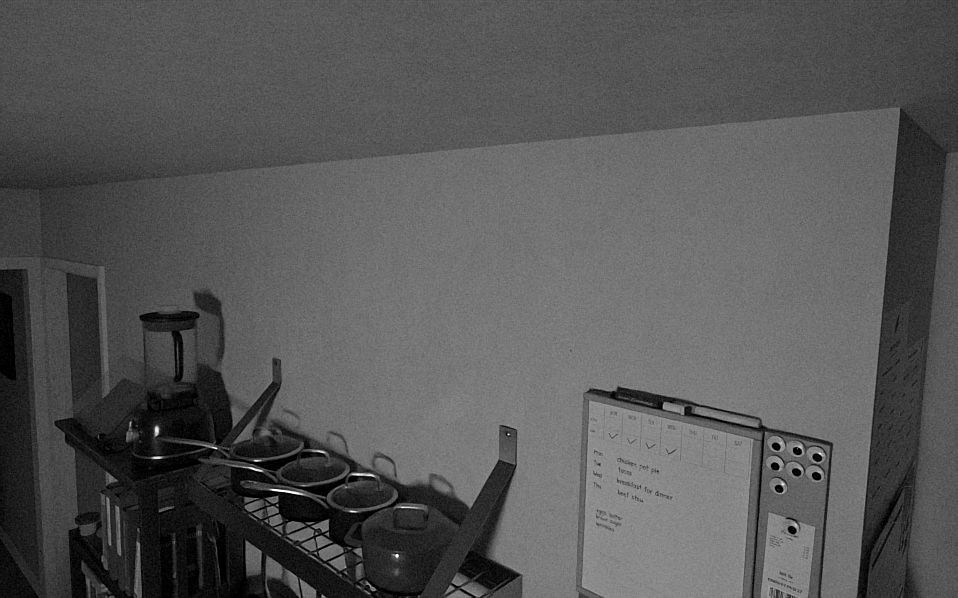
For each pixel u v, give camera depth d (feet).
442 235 4.086
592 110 2.564
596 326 3.344
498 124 2.959
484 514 3.623
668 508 3.047
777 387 2.744
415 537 3.662
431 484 4.318
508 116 2.740
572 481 3.516
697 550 2.961
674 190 3.001
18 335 12.137
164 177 7.003
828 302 2.586
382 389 4.614
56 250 10.033
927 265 3.428
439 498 4.272
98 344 9.781
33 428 10.924
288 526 5.663
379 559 3.631
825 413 2.622
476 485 4.026
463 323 4.009
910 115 2.534
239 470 4.899
